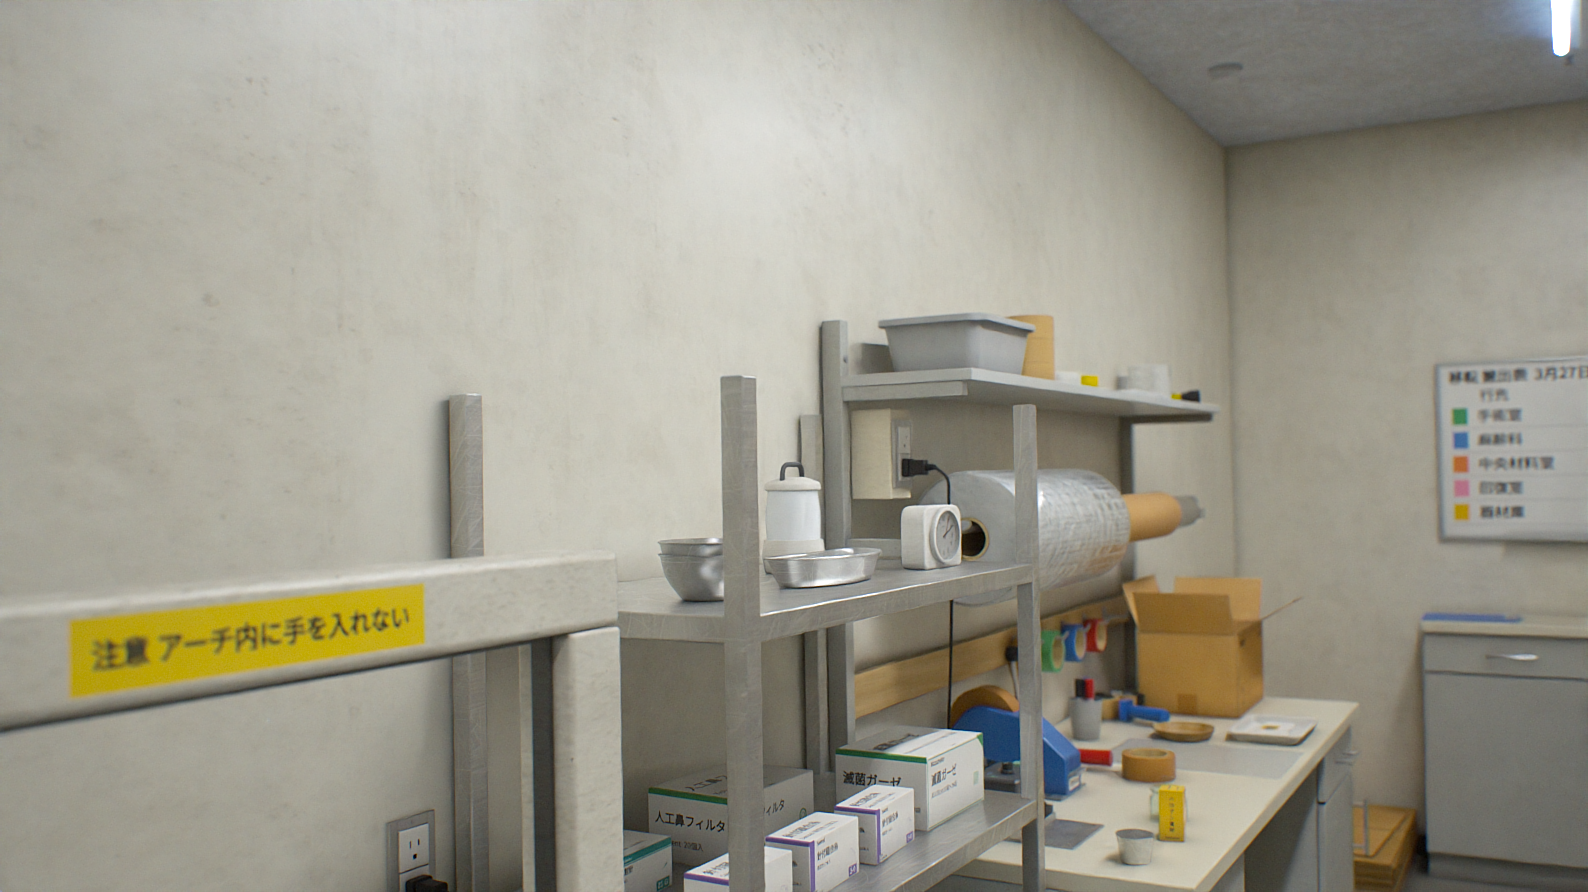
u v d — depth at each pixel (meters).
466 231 1.617
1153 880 2.053
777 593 1.621
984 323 2.386
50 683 0.810
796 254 2.305
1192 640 3.417
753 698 1.362
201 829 1.283
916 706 2.671
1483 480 4.717
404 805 1.507
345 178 1.458
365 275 1.479
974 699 2.710
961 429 2.901
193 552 1.285
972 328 2.369
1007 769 2.352
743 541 1.358
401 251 1.526
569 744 1.236
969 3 3.007
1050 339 2.752
